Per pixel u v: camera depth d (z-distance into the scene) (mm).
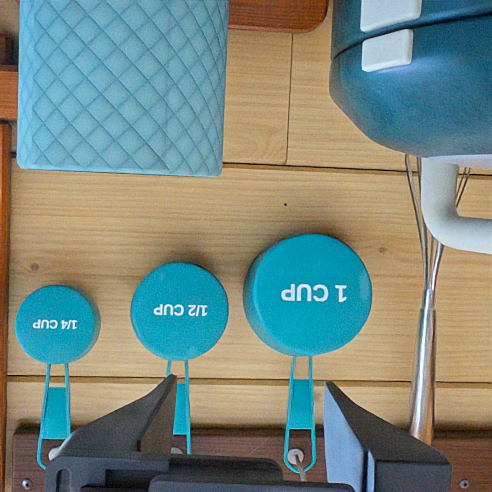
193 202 543
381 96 292
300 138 548
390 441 205
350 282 508
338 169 556
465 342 575
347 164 555
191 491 172
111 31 343
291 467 531
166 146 357
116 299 543
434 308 531
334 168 572
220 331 502
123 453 187
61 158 351
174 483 172
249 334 556
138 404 228
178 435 540
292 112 546
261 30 525
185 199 543
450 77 255
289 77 544
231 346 556
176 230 544
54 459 184
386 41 271
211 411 558
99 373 547
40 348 492
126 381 551
